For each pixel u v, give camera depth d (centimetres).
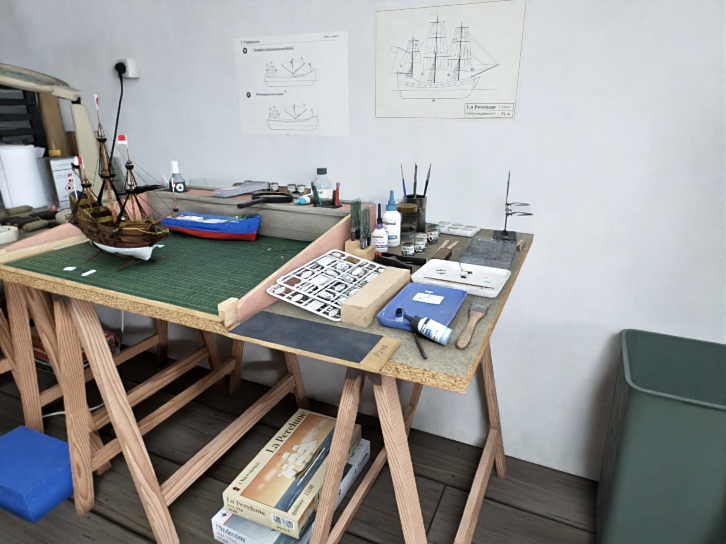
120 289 85.9
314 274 87.7
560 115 118.6
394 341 68.1
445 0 121.4
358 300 75.9
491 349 147.1
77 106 136.2
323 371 179.7
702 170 109.8
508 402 150.4
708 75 103.9
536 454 152.1
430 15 123.9
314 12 137.0
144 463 114.9
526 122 122.4
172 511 135.1
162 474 148.5
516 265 103.0
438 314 78.4
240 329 71.6
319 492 125.6
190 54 159.7
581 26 110.9
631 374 127.1
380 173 144.2
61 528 129.5
